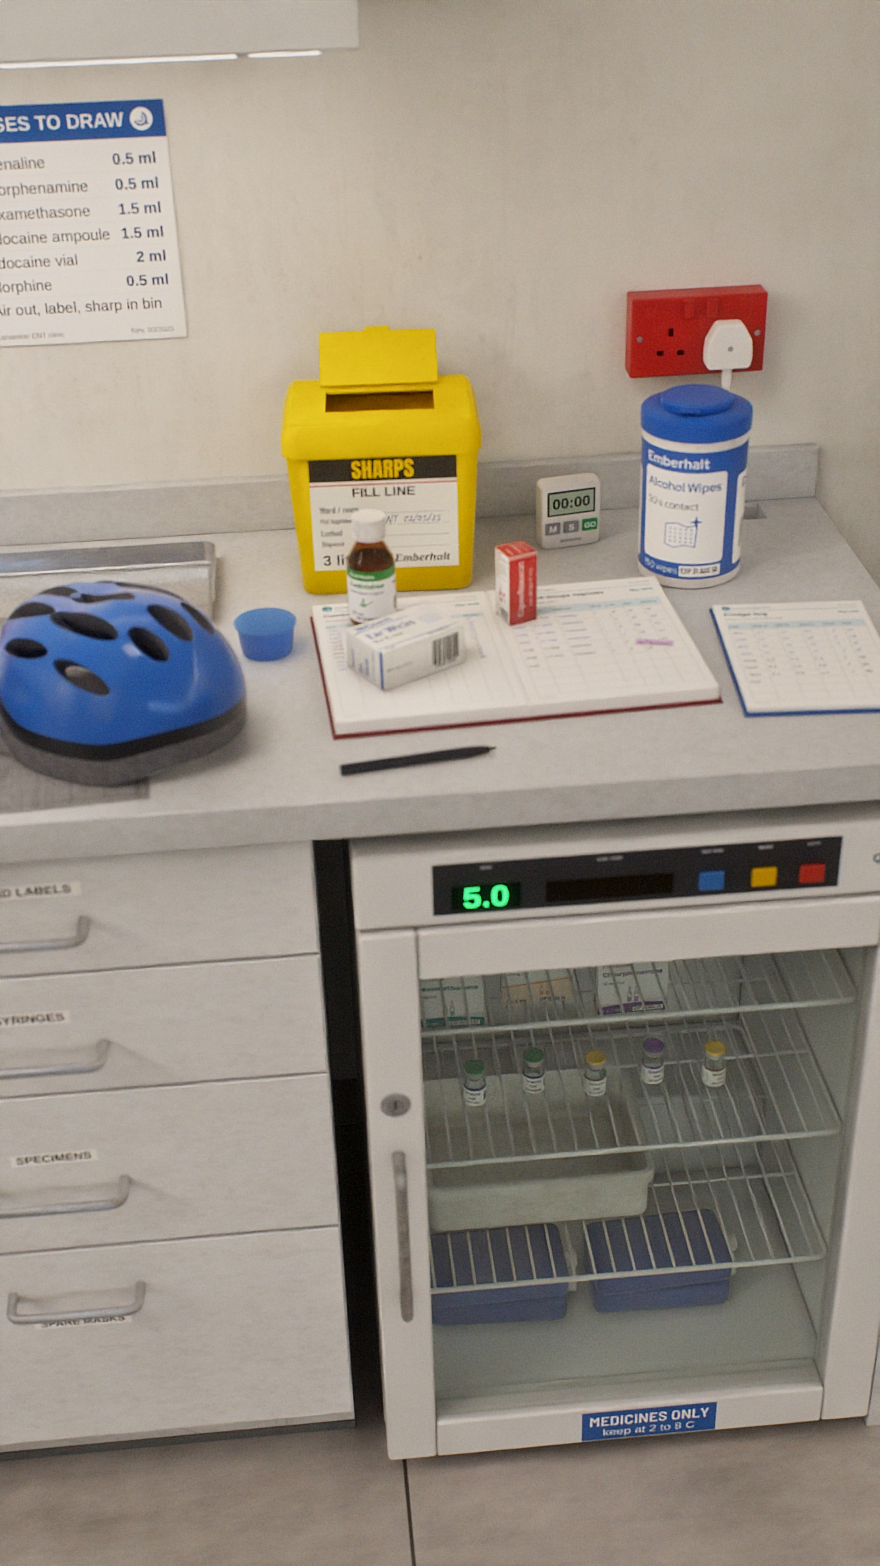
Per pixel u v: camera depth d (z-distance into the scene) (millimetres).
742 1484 2010
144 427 1982
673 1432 2023
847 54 1847
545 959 1666
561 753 1604
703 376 2010
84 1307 1862
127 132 1820
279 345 1948
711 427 1784
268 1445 2070
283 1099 1743
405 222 1893
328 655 1740
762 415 2040
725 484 1823
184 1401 1948
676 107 1858
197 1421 1966
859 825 1626
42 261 1878
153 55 1487
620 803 1573
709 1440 2060
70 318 1911
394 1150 1770
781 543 1971
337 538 1852
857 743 1605
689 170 1892
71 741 1560
